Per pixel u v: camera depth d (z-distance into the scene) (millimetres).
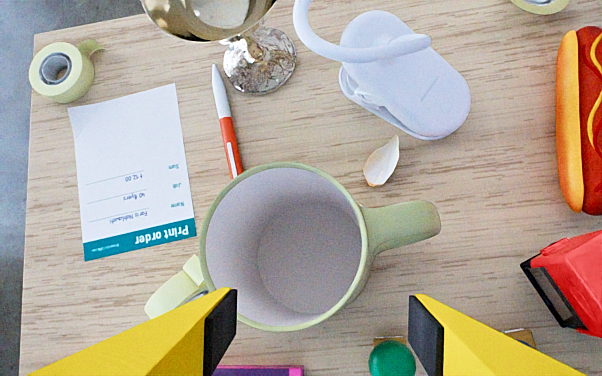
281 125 406
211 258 277
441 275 358
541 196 359
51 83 442
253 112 413
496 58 388
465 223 363
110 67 447
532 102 375
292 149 400
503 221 359
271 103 412
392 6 413
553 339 336
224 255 301
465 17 400
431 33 402
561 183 343
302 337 365
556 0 362
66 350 393
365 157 388
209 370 106
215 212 275
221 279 281
